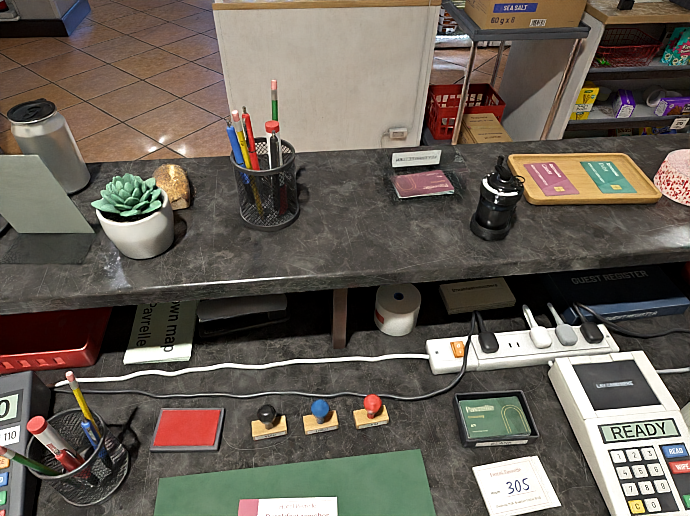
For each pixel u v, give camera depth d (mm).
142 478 583
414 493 572
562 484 586
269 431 613
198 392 669
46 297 536
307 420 624
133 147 2729
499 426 622
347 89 2150
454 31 3872
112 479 554
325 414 593
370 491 573
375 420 626
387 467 594
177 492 569
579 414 610
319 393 665
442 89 2603
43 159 618
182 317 756
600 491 575
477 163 748
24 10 3820
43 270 564
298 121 2236
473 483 585
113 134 2831
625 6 1837
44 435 495
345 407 656
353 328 755
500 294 792
